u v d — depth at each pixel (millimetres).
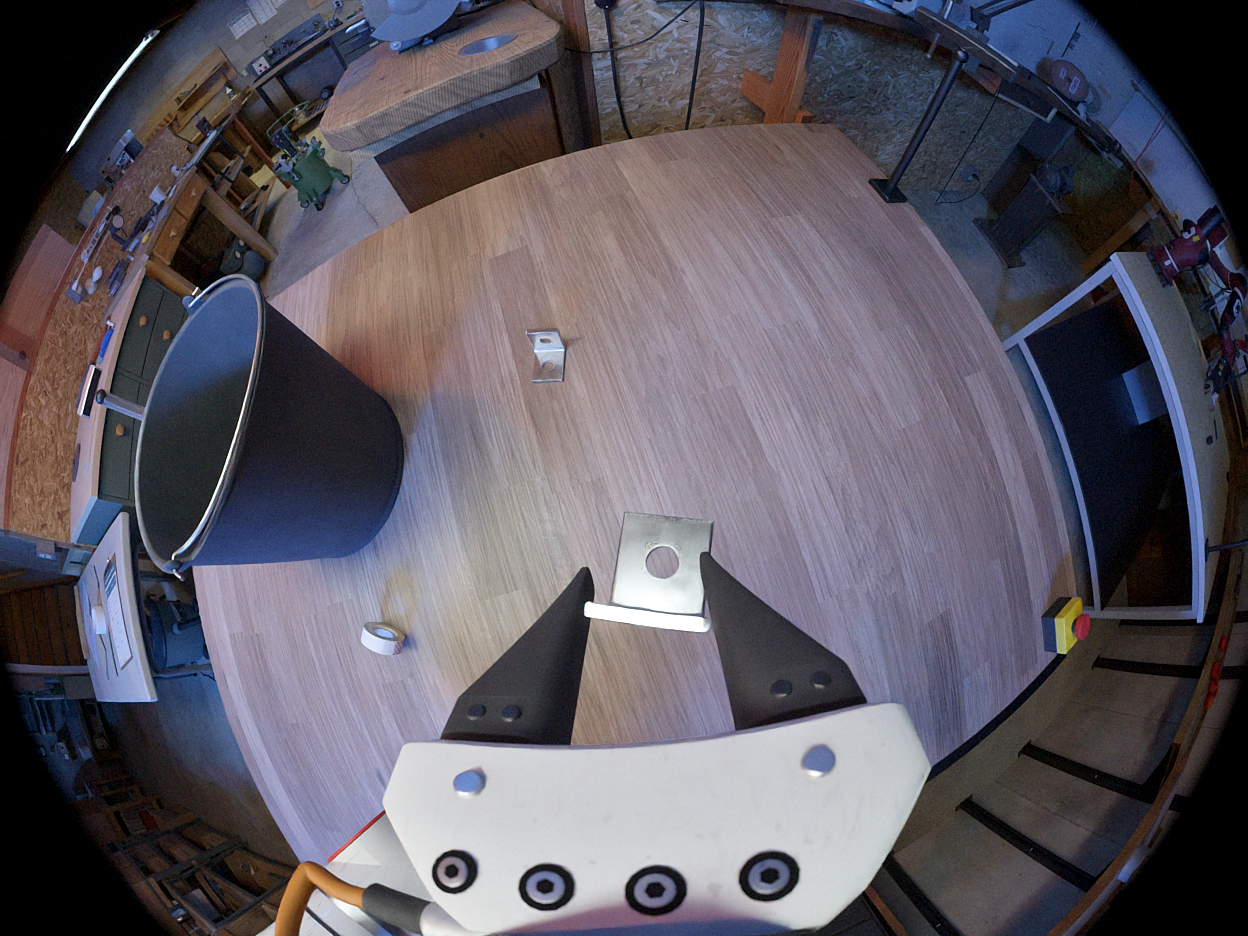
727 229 520
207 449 332
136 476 211
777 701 69
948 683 379
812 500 440
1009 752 873
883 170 1251
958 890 461
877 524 429
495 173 738
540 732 73
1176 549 555
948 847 694
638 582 165
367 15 316
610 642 421
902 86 758
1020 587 393
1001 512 418
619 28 563
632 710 404
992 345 468
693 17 551
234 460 200
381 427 424
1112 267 453
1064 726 767
